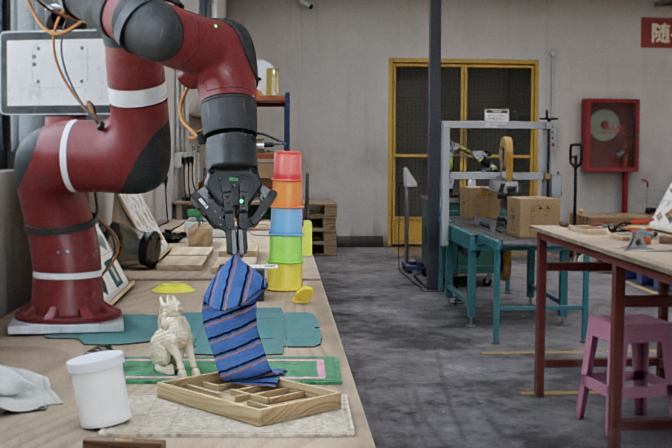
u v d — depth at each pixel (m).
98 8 1.539
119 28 1.505
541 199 6.488
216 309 1.508
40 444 1.282
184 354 1.858
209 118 1.553
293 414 1.397
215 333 1.551
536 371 5.040
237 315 1.539
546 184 7.801
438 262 8.819
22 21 2.367
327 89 12.585
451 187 9.258
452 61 12.646
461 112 12.701
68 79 1.970
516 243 6.381
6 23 2.573
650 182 12.875
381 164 12.677
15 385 1.472
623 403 4.923
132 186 1.982
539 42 12.690
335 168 12.649
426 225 9.590
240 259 1.524
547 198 6.571
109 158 1.955
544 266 5.009
